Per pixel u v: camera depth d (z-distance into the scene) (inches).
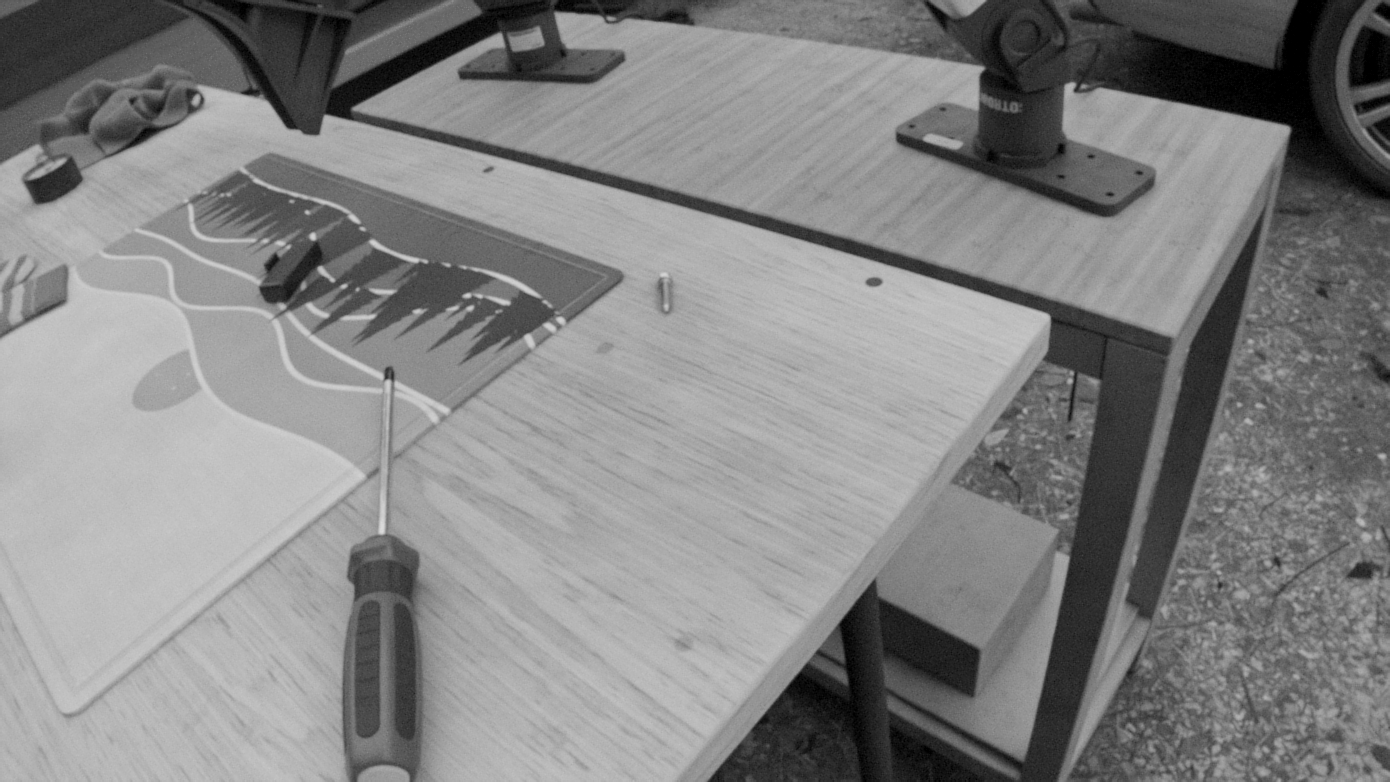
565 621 13.38
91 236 28.45
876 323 17.48
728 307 18.69
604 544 14.41
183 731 12.78
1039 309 21.80
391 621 12.59
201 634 14.24
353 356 19.56
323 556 15.20
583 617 13.38
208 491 16.90
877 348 16.92
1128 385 21.23
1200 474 34.64
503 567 14.38
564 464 15.97
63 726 13.12
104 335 22.63
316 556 15.23
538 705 12.34
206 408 19.08
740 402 16.43
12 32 67.04
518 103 36.61
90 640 14.36
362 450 17.05
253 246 24.83
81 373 21.34
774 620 12.79
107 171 33.36
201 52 80.69
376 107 39.69
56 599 15.26
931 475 14.49
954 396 15.60
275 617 14.30
